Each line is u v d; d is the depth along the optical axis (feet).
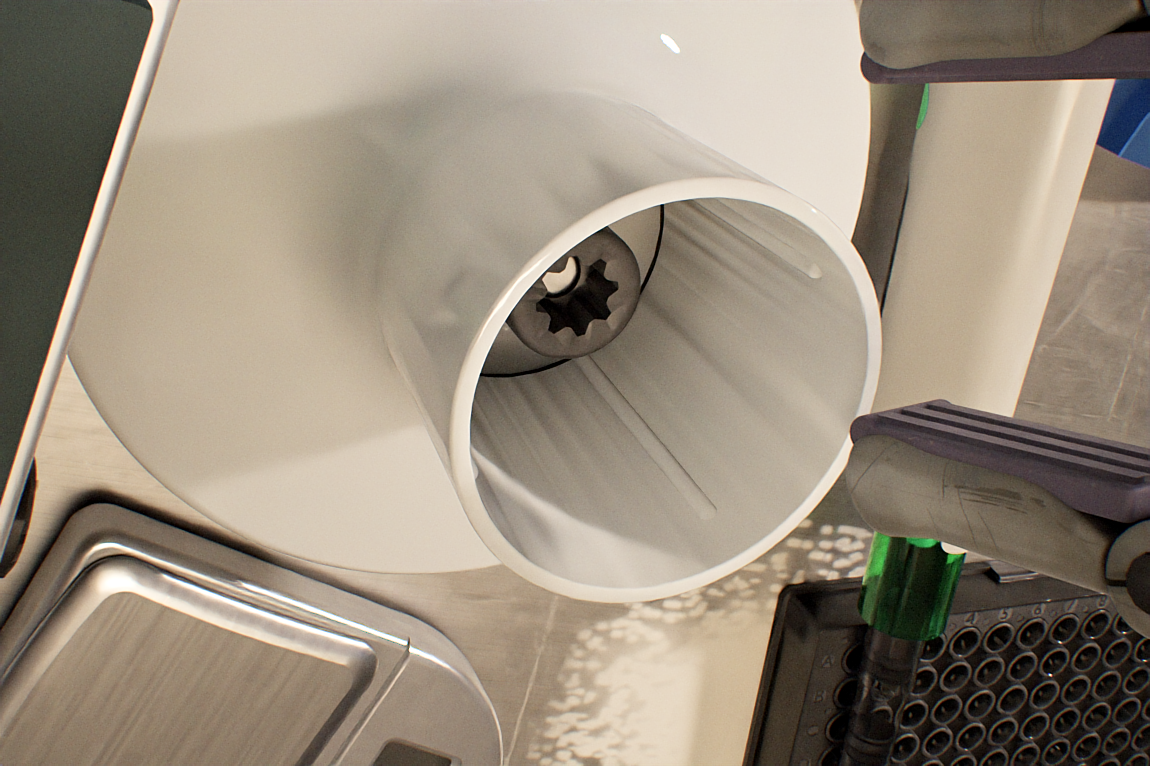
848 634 1.098
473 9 0.702
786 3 0.780
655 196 0.564
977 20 0.528
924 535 0.579
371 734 0.977
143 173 0.698
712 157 0.606
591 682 1.089
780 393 0.686
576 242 0.561
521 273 0.558
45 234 0.469
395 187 0.682
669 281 0.768
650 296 0.779
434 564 0.859
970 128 0.907
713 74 0.765
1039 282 0.937
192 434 0.766
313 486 0.798
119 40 0.452
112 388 0.746
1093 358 1.132
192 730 0.920
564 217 0.565
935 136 0.921
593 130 0.628
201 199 0.706
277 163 0.703
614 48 0.725
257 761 0.948
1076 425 1.155
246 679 0.919
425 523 0.835
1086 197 1.064
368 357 0.740
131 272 0.717
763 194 0.581
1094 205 1.070
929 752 1.186
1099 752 1.275
